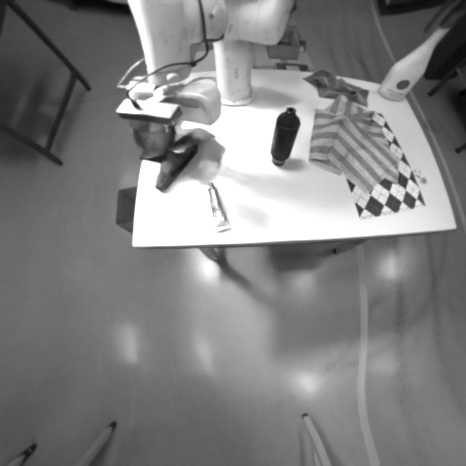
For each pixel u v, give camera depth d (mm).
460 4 438
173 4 219
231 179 537
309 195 532
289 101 615
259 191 531
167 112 312
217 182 534
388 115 628
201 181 534
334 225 514
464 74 1612
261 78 644
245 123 585
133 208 1283
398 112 638
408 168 566
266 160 554
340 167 551
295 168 550
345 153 559
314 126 575
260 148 563
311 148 547
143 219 506
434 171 575
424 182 559
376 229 514
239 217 513
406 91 599
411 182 553
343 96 612
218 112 381
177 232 500
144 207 514
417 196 542
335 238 507
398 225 519
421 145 601
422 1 2242
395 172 545
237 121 586
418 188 549
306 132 582
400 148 585
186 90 334
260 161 552
